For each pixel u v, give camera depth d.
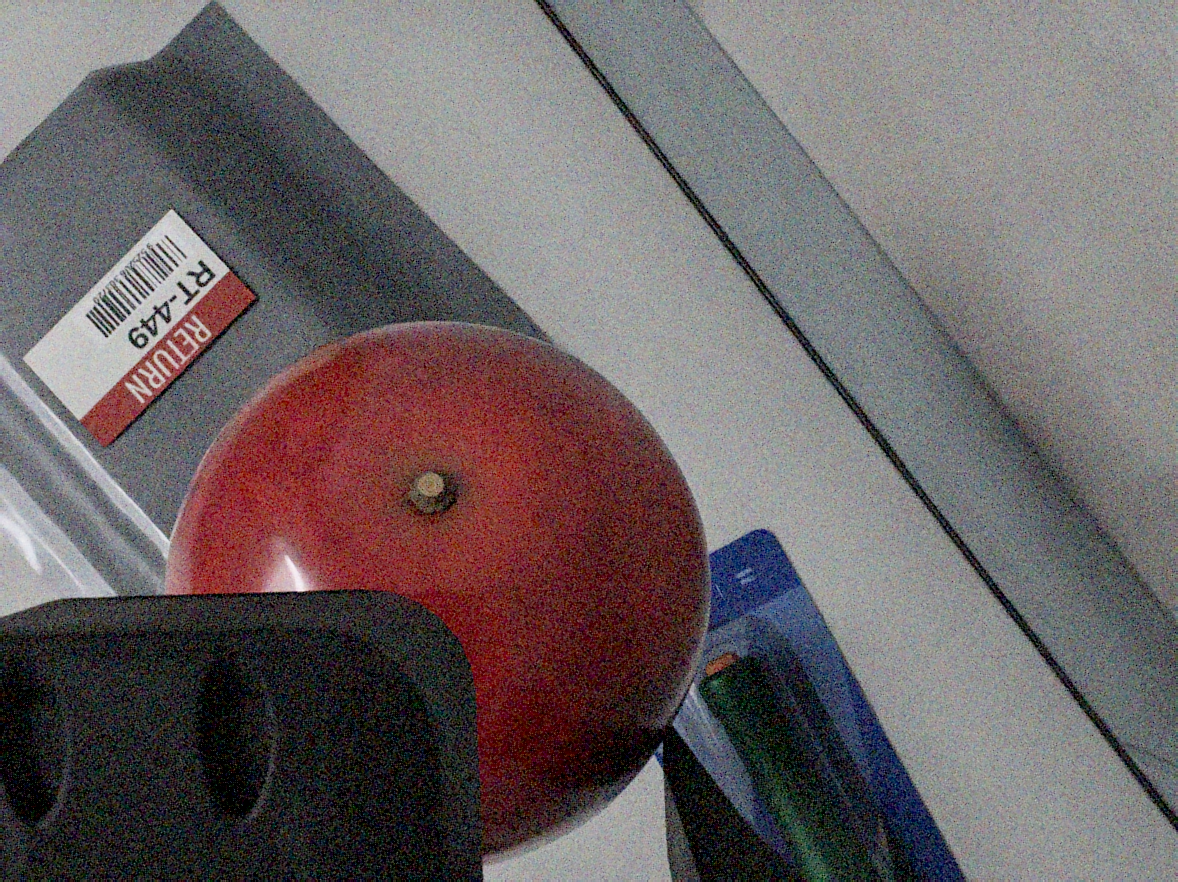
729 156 0.451
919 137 0.258
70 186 0.570
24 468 0.603
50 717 0.125
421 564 0.228
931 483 0.533
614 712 0.239
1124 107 0.175
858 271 0.390
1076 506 0.344
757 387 0.576
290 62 0.611
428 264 0.595
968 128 0.231
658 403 0.580
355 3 0.610
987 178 0.240
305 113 0.607
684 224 0.585
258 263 0.558
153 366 0.558
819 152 0.337
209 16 0.616
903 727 0.558
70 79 0.622
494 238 0.594
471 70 0.601
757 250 0.533
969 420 0.390
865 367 0.489
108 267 0.565
